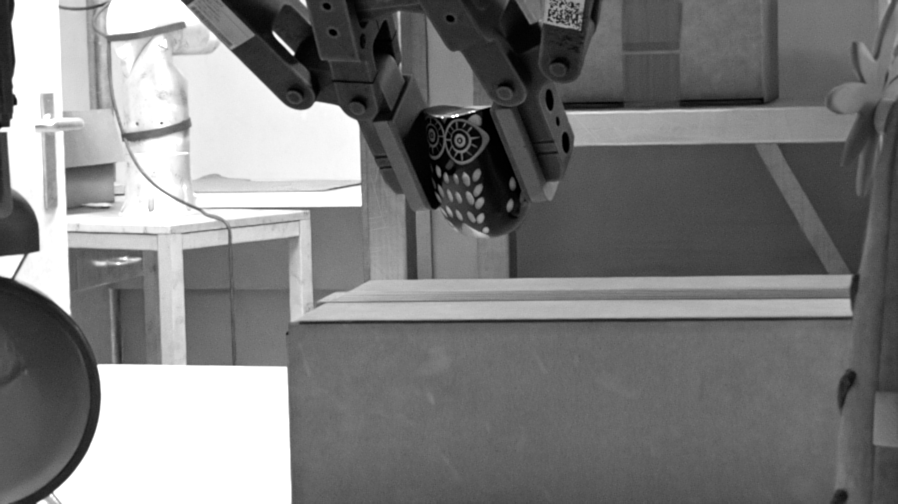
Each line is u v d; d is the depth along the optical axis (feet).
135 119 13.560
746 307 3.223
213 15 2.047
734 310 3.186
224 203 17.516
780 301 3.297
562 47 1.962
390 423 3.198
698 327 3.118
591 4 1.934
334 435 3.213
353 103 2.071
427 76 7.612
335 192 17.516
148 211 13.562
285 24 2.119
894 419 1.679
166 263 12.895
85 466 3.923
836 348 3.089
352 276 19.652
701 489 3.136
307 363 3.210
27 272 10.916
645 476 3.147
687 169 7.407
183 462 3.938
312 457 3.221
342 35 2.000
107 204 16.093
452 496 3.193
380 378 3.195
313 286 19.759
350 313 3.277
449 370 3.178
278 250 19.819
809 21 7.257
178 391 4.835
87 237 13.266
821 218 7.301
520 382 3.163
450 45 1.974
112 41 13.569
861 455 1.704
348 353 3.199
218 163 20.131
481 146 2.088
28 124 10.939
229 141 20.084
